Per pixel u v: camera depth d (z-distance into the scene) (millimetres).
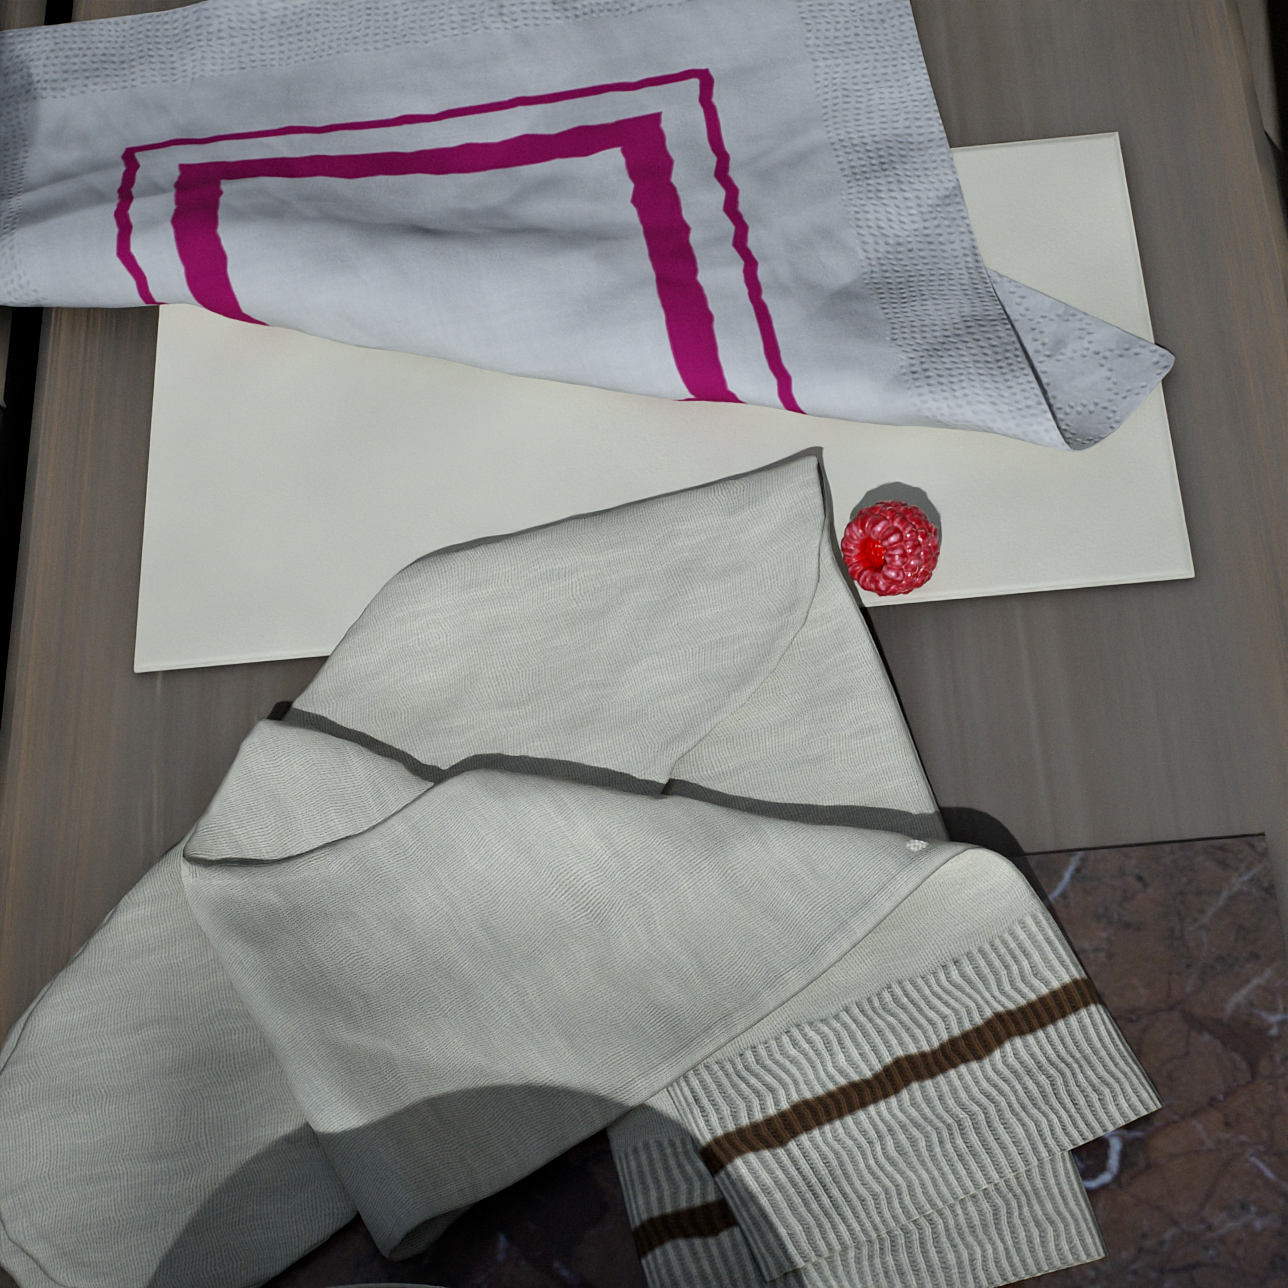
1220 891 649
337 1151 617
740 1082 628
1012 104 788
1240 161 769
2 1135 638
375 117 800
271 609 713
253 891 655
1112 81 789
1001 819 666
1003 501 712
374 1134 615
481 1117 624
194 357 760
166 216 760
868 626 698
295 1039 628
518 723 685
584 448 732
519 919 648
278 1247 617
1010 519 709
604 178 777
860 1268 605
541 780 662
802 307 736
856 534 689
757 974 638
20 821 689
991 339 723
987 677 687
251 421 746
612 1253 614
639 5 817
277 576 718
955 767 675
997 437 723
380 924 651
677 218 761
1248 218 758
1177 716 677
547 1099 627
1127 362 731
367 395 748
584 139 789
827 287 744
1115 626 692
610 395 741
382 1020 635
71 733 701
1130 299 743
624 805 656
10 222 775
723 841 654
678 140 784
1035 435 706
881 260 753
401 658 699
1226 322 740
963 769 674
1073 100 786
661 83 799
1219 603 693
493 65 808
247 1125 633
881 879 640
